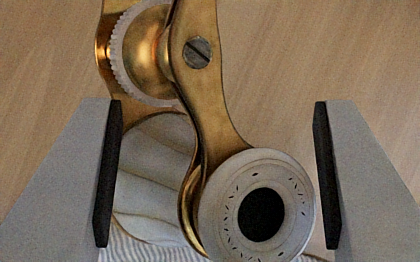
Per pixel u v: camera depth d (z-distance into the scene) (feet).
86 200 0.434
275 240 0.480
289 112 1.226
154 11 0.499
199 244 0.492
